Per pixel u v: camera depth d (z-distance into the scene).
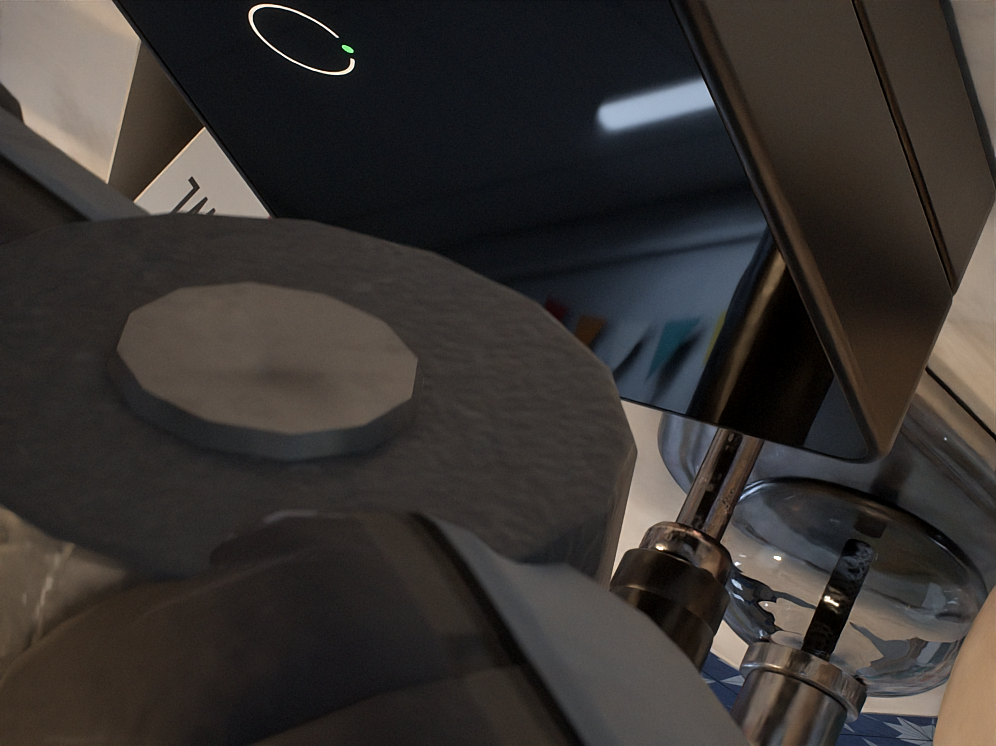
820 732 0.583
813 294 0.392
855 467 0.578
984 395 0.537
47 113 0.628
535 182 0.399
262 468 0.052
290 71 0.401
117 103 0.602
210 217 0.062
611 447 0.055
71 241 0.060
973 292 0.498
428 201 0.423
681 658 0.053
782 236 0.378
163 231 0.061
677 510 0.687
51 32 0.581
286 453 0.053
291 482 0.052
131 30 0.561
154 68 0.542
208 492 0.051
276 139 0.428
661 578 0.509
